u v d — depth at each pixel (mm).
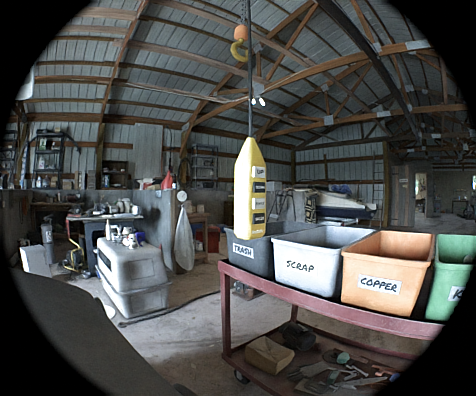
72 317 447
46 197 3514
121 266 1512
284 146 8986
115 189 4803
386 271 428
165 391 306
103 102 3915
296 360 912
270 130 7520
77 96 3658
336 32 3409
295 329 1044
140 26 2656
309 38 3641
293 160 9137
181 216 2772
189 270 2984
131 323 1447
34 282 514
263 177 505
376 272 451
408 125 8446
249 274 800
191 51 3644
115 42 1876
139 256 1647
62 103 3616
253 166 491
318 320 1614
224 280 946
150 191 3675
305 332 1030
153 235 3580
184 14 2703
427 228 4999
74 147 4323
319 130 8176
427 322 289
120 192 4850
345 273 527
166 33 3019
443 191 8608
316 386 640
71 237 3626
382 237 766
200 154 6242
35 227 3349
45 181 3580
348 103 6393
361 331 1300
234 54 595
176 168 6200
